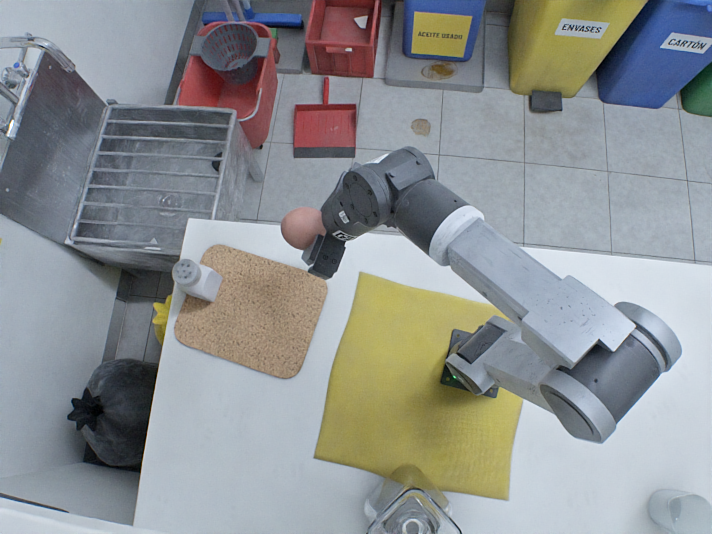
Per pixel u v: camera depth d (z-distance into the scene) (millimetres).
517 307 359
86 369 1504
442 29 1744
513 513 694
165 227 1313
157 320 1334
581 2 1388
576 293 348
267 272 796
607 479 702
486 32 2000
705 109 1828
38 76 1143
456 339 758
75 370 1446
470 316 771
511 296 362
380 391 745
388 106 1913
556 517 690
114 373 1352
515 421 727
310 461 721
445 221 394
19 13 1054
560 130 1869
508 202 1794
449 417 732
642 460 707
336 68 1915
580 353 327
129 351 1683
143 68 1666
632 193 1793
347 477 714
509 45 1934
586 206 1783
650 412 725
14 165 1104
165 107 1415
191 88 1647
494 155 1846
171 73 1879
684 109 1877
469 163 1839
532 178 1817
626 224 1761
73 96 1293
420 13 1678
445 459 716
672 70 1630
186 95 1618
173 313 786
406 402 740
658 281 779
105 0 1385
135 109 1455
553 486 702
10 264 1139
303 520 699
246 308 781
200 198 1588
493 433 724
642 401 730
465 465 713
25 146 1134
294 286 789
